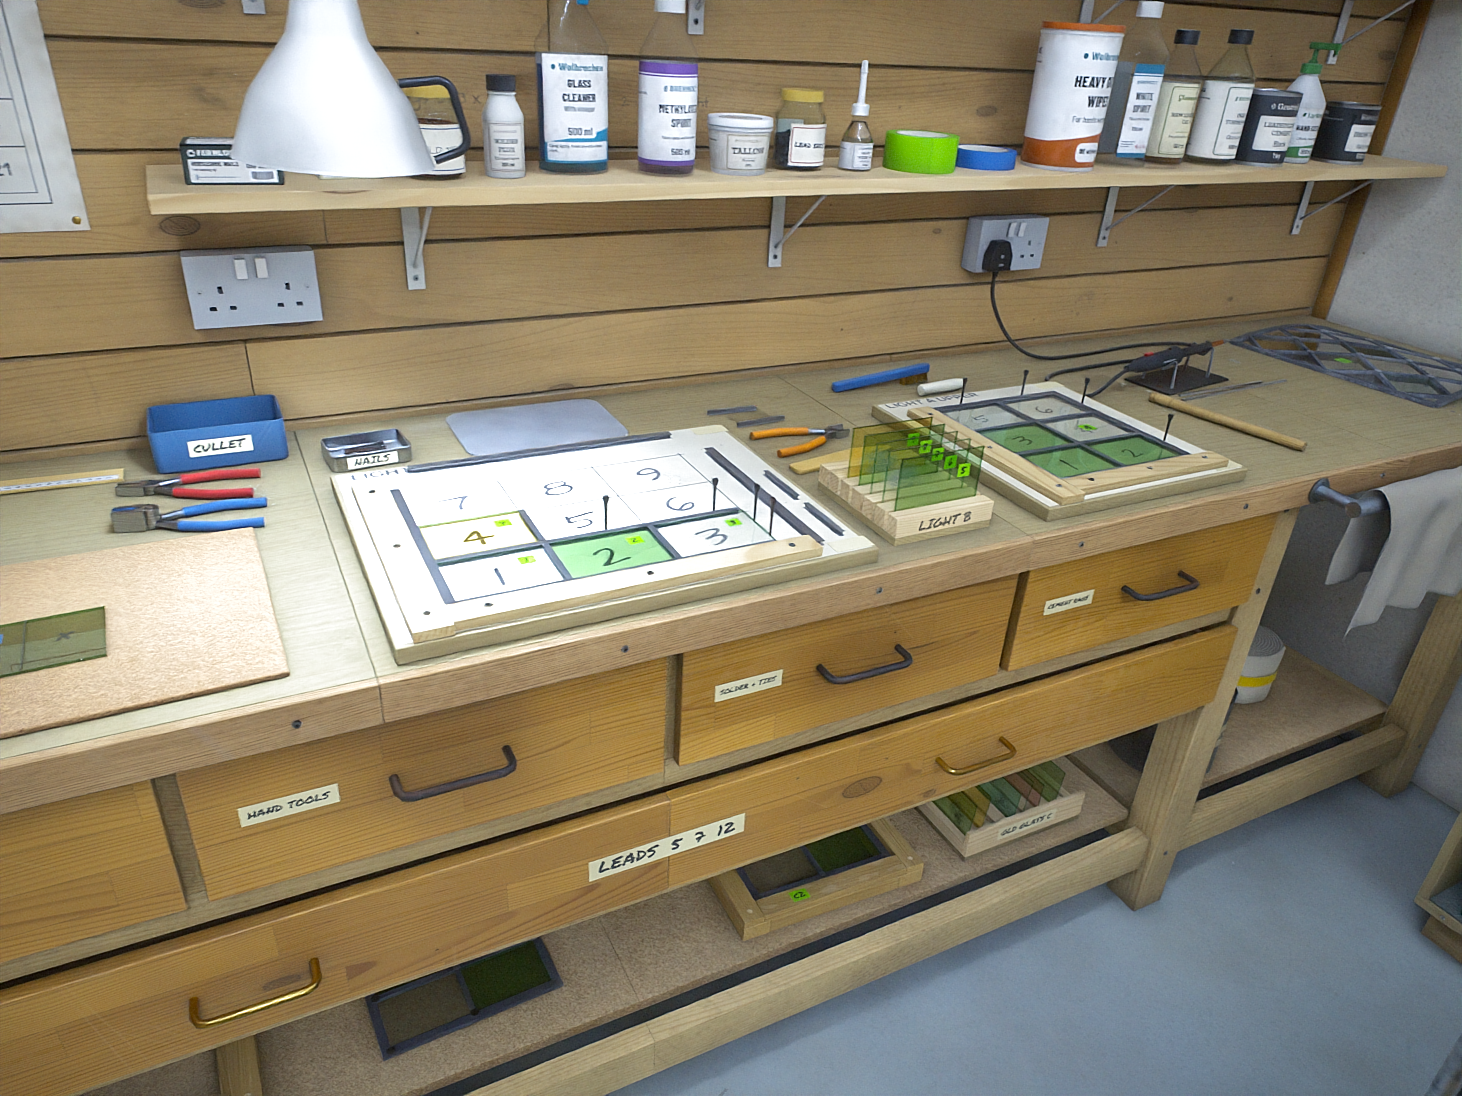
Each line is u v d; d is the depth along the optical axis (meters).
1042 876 1.708
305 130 0.758
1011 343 1.804
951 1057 1.589
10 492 1.155
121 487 1.162
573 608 0.972
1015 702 1.382
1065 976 1.736
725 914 1.578
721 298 1.575
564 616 0.964
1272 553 1.530
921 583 1.140
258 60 1.165
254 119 0.767
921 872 1.652
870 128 1.560
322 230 1.275
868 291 1.701
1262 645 2.136
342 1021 1.380
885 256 1.679
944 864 1.696
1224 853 2.018
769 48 1.431
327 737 0.917
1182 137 1.669
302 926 1.000
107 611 0.946
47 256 1.160
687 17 1.361
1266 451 1.491
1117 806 1.845
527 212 1.380
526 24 1.275
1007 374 1.751
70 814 0.839
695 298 1.554
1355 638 2.304
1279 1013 1.693
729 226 1.528
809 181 1.331
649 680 1.062
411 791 0.987
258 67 1.168
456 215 1.340
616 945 1.515
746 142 1.305
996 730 1.391
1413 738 2.114
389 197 1.108
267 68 0.771
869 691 1.232
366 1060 1.332
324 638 0.937
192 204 1.027
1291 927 1.859
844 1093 1.526
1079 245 1.862
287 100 0.756
